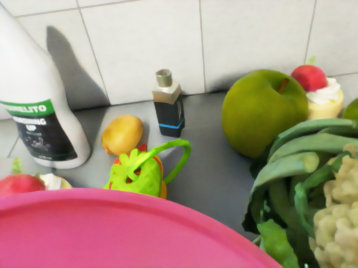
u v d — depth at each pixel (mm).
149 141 388
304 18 393
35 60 279
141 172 291
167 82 337
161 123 377
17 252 83
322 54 430
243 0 373
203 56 419
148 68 425
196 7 374
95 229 94
